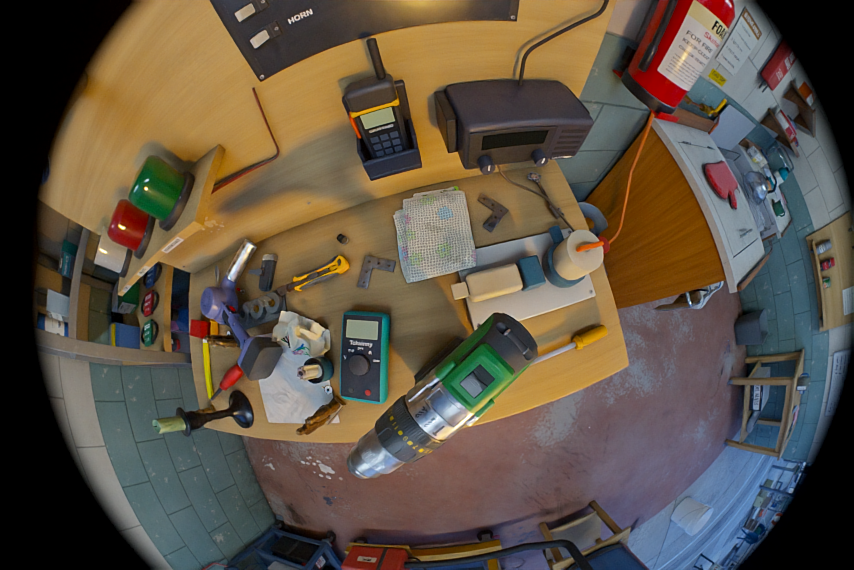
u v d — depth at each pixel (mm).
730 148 529
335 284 426
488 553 619
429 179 448
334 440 352
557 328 387
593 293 387
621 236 841
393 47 180
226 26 68
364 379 349
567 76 241
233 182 274
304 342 382
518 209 446
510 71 236
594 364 366
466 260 388
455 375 169
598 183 921
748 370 869
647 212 654
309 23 117
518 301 391
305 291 426
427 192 461
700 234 434
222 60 102
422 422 161
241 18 66
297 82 181
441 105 246
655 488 799
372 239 444
